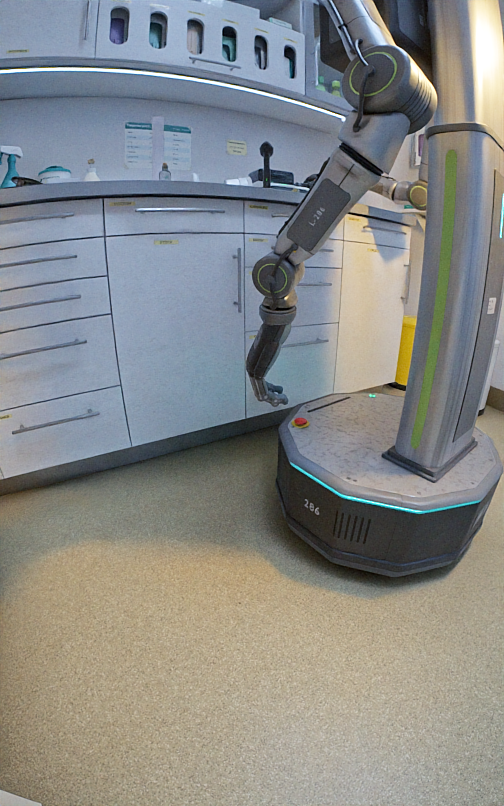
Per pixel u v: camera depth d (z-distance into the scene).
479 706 0.433
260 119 1.358
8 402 0.839
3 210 0.652
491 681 0.472
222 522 0.929
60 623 0.605
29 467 0.934
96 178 1.061
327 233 0.466
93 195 0.739
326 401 1.039
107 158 1.137
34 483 1.024
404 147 1.635
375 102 0.314
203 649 0.587
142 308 0.948
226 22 0.831
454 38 0.345
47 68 0.699
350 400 1.048
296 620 0.651
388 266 1.369
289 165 1.533
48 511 0.930
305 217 0.454
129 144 1.151
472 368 0.603
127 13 0.700
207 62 0.887
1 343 0.776
